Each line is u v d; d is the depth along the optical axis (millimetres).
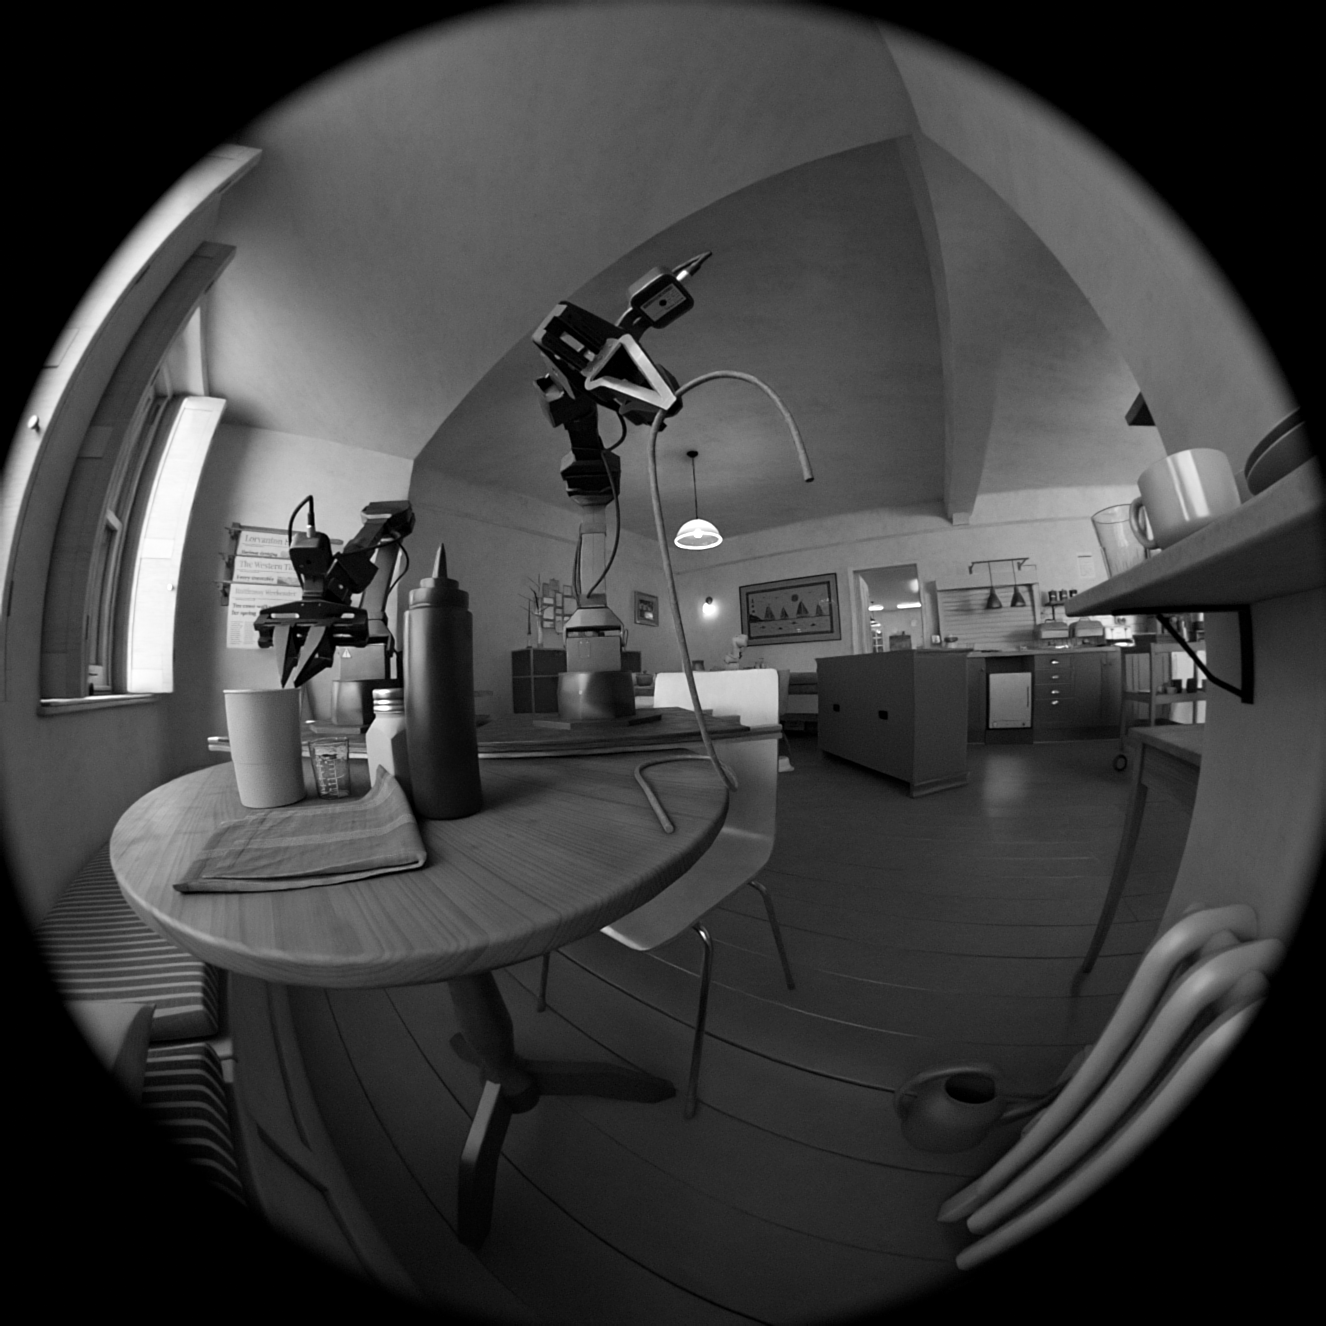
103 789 290
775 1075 496
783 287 1312
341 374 1008
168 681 709
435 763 240
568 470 580
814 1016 648
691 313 1542
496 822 246
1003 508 3143
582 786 343
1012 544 3125
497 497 3451
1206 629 177
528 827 240
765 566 5039
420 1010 619
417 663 239
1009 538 3140
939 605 3646
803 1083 461
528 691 3391
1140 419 275
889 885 1170
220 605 1049
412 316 864
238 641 1053
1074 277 185
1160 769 358
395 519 603
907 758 2087
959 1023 487
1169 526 111
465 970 111
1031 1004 435
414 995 666
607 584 4683
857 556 4284
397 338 942
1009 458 2455
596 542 660
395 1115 305
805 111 248
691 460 3213
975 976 609
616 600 4802
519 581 3682
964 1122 210
